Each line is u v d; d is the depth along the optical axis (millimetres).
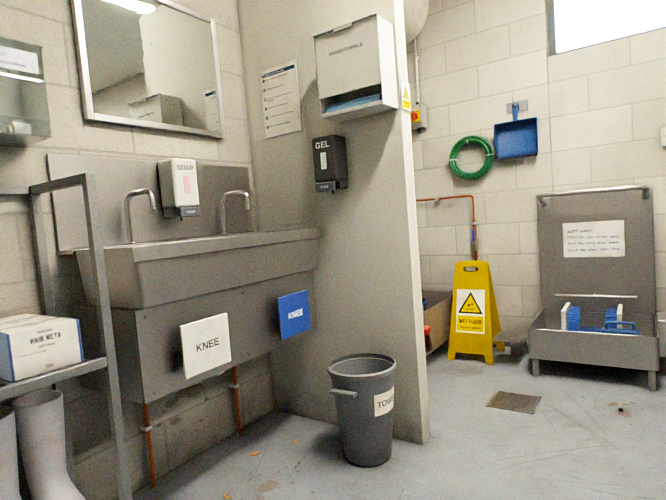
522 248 2799
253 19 2019
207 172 1881
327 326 1966
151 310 1274
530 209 2749
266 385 2166
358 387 1587
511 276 2853
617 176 2482
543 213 2682
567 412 1942
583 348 2215
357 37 1598
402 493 1471
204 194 1865
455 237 3031
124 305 1241
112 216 1537
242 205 2043
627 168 2452
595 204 2527
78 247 1441
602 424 1816
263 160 2073
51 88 1399
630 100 2413
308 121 1909
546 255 2696
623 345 2119
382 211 1756
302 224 1985
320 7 1817
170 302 1286
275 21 1951
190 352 1321
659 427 1758
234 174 2007
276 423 2058
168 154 1743
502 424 1881
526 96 2696
